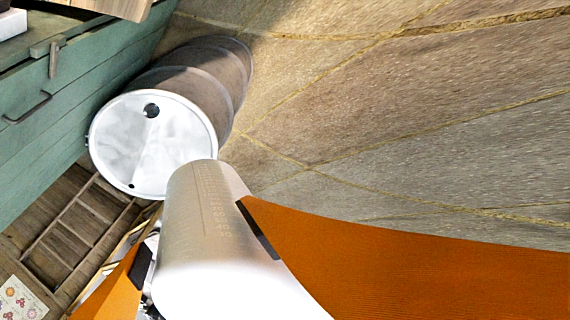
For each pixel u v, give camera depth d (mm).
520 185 519
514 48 436
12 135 433
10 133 422
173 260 64
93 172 1901
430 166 542
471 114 483
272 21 526
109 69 567
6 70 618
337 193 666
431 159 535
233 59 536
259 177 838
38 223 1711
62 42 337
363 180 611
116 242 1587
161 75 519
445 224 598
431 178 554
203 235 62
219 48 546
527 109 464
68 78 440
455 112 487
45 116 482
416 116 506
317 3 477
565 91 447
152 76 544
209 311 58
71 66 414
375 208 638
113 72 605
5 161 485
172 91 444
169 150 555
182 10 646
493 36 435
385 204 621
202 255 55
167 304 67
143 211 1625
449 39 446
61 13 397
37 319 1367
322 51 509
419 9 440
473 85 464
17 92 349
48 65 358
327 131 589
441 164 535
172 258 65
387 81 493
